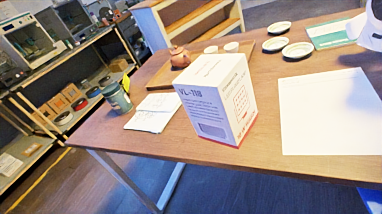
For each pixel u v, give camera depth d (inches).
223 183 49.82
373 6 13.67
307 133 17.97
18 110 99.63
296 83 23.55
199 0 104.36
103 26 119.19
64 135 90.15
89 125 33.81
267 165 17.01
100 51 135.53
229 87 16.25
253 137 19.78
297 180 44.17
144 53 135.49
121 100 31.07
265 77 26.65
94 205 58.89
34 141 91.11
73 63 122.93
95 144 28.75
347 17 30.41
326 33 29.04
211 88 15.46
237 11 108.15
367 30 18.17
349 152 15.43
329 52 25.91
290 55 27.89
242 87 17.95
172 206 49.93
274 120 20.49
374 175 13.70
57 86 115.07
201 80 16.41
